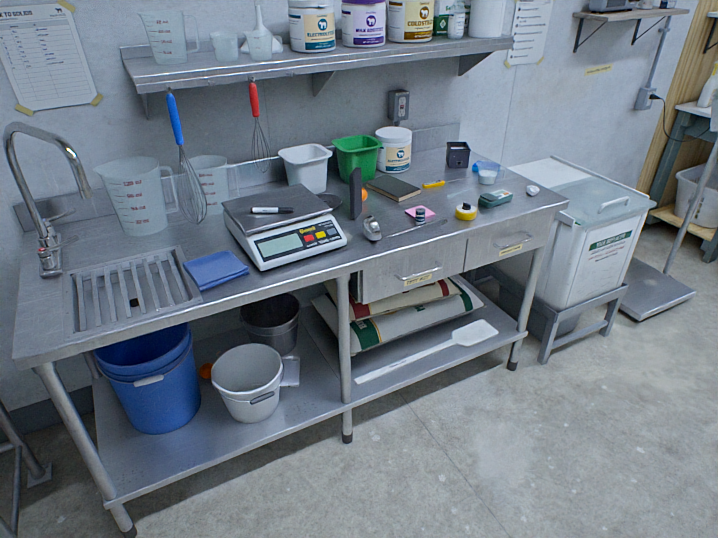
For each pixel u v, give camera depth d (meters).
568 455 1.951
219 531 1.710
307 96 1.888
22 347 1.178
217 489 1.841
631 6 2.265
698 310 2.702
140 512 1.769
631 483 1.849
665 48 2.693
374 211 1.754
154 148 1.724
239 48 1.679
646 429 2.051
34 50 1.431
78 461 1.944
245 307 2.087
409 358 2.047
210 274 1.406
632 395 2.204
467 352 2.097
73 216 1.691
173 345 1.869
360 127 2.062
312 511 1.767
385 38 1.829
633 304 2.625
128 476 1.622
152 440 1.739
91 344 1.220
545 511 1.761
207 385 1.952
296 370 2.012
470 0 1.860
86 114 1.577
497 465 1.916
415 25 1.705
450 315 2.199
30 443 2.015
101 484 1.502
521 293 2.348
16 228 1.647
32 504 1.797
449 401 2.183
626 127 2.878
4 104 1.466
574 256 2.041
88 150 1.631
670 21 2.606
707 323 2.611
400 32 1.727
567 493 1.817
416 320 2.133
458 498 1.804
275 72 1.508
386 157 2.001
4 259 1.678
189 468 1.645
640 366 2.352
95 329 1.229
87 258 1.507
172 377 1.644
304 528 1.716
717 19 2.762
